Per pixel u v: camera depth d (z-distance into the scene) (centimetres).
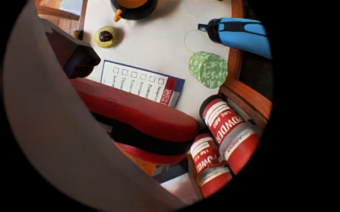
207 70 25.2
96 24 31.4
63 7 87.0
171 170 5.2
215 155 24.9
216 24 22.9
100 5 29.7
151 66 34.0
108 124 5.0
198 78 27.2
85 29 31.9
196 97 35.9
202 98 35.9
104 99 5.4
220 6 27.1
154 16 30.0
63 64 6.5
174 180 5.1
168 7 29.0
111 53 33.6
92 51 7.2
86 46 7.0
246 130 16.3
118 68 34.2
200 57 27.1
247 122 17.6
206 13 28.4
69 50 6.1
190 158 41.0
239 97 23.4
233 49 28.5
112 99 5.9
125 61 34.0
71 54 6.4
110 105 5.2
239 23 14.8
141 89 35.6
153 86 35.2
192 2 27.9
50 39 5.1
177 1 28.3
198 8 28.3
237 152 14.4
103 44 31.3
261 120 14.1
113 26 31.4
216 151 26.3
